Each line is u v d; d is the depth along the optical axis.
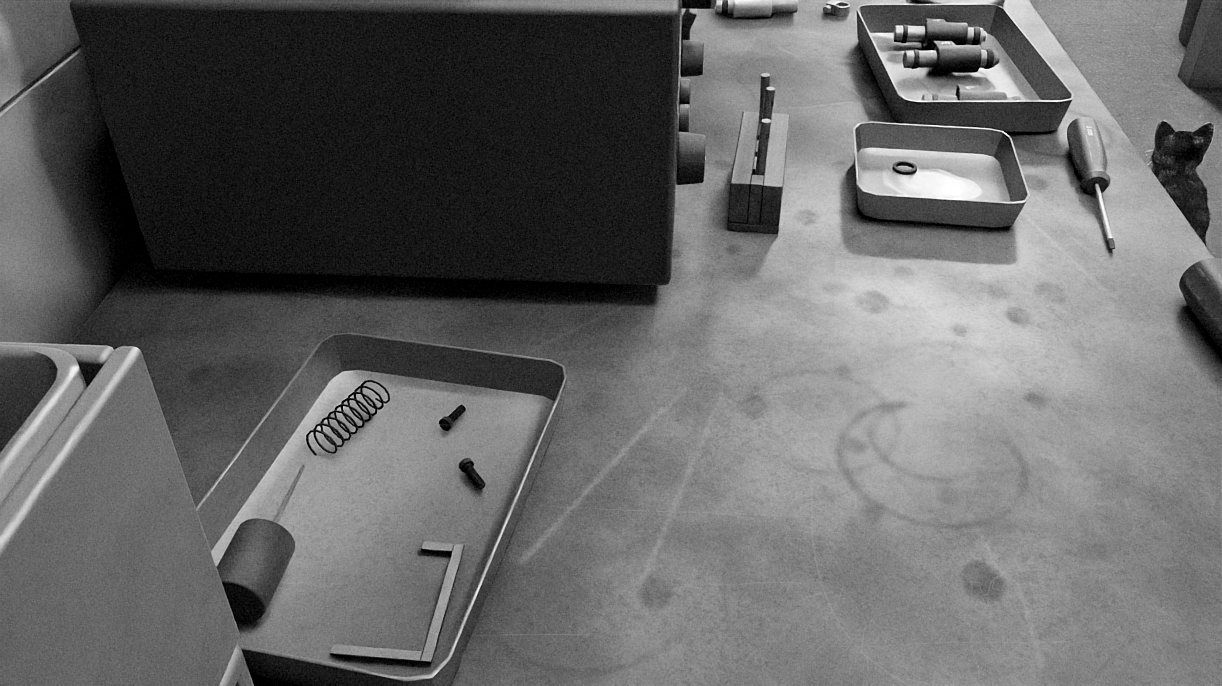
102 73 0.538
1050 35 0.921
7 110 0.539
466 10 0.505
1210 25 2.852
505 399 0.533
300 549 0.454
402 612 0.427
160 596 0.243
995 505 0.473
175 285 0.622
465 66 0.522
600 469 0.494
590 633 0.419
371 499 0.478
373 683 0.381
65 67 0.588
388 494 0.480
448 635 0.417
